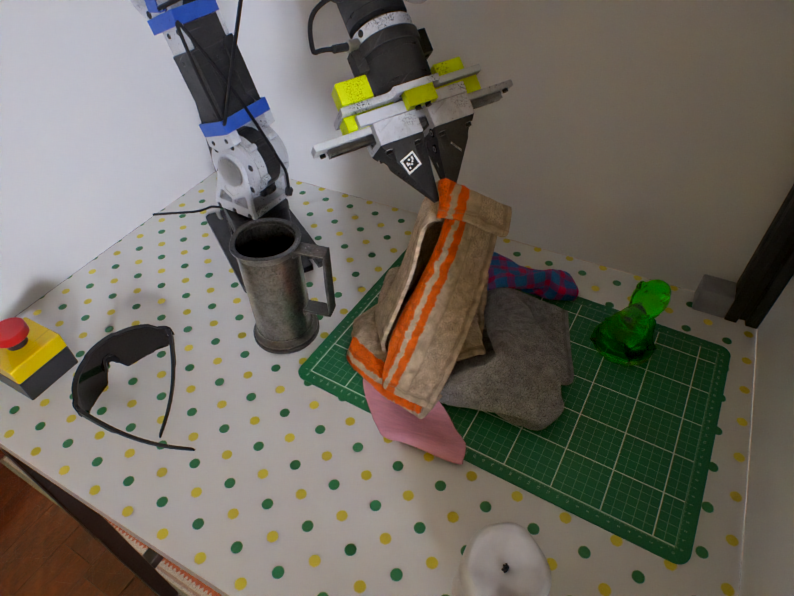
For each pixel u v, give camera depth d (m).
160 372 0.651
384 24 0.453
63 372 0.649
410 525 0.508
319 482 0.542
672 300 0.710
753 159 0.581
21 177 0.677
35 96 0.659
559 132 0.668
